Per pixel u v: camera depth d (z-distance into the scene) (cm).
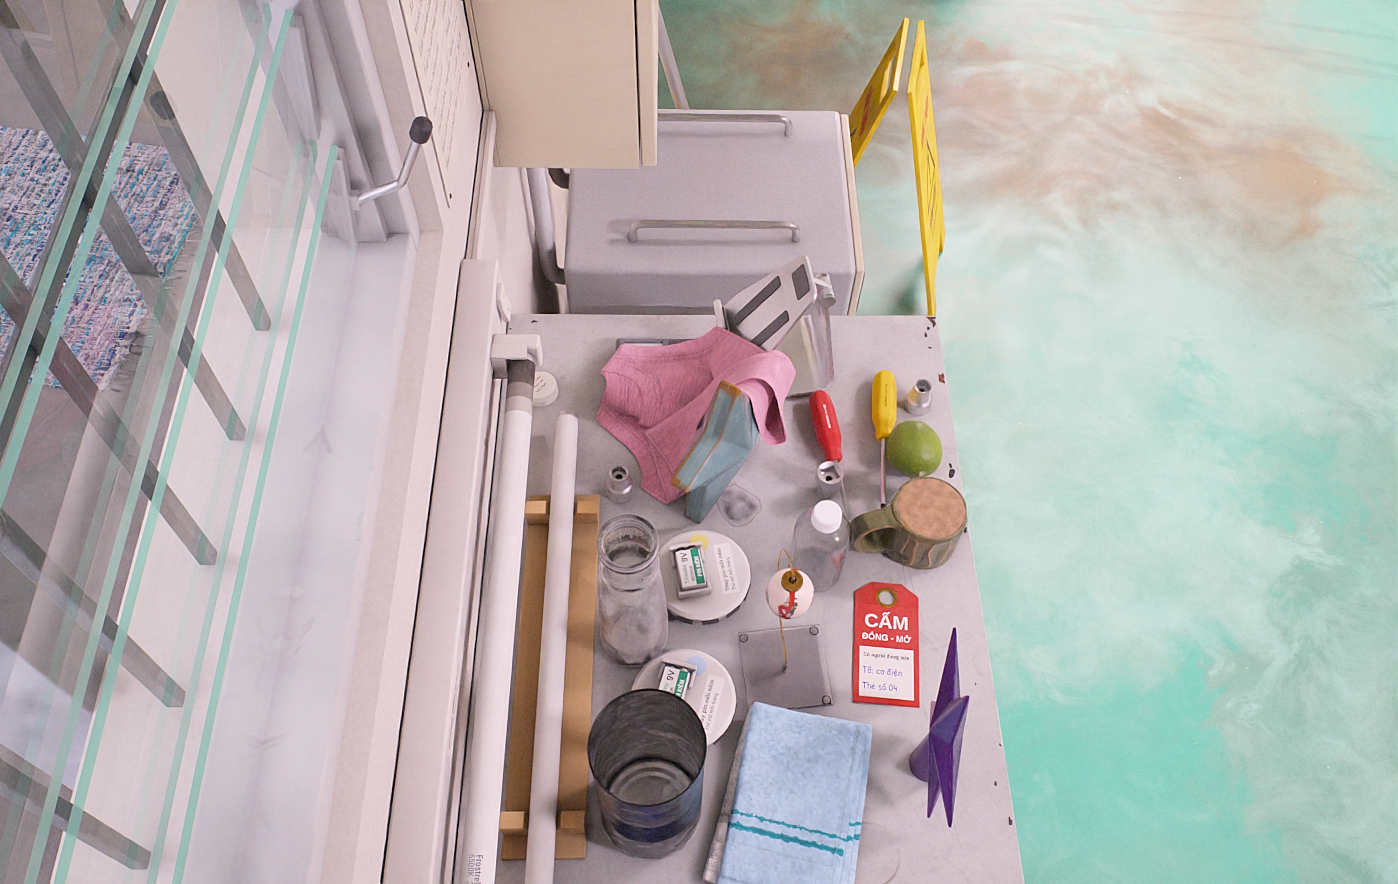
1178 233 273.8
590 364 144.9
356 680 85.0
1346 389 251.5
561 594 123.7
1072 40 309.2
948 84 298.3
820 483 132.7
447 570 98.0
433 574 97.8
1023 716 209.9
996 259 267.5
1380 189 284.3
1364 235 275.9
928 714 122.5
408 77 94.2
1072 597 222.8
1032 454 239.7
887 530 129.9
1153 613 221.7
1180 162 286.4
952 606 129.2
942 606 129.2
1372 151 291.3
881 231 270.9
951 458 139.5
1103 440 242.2
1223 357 254.9
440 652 94.2
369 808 82.1
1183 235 273.6
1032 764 205.3
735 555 128.2
